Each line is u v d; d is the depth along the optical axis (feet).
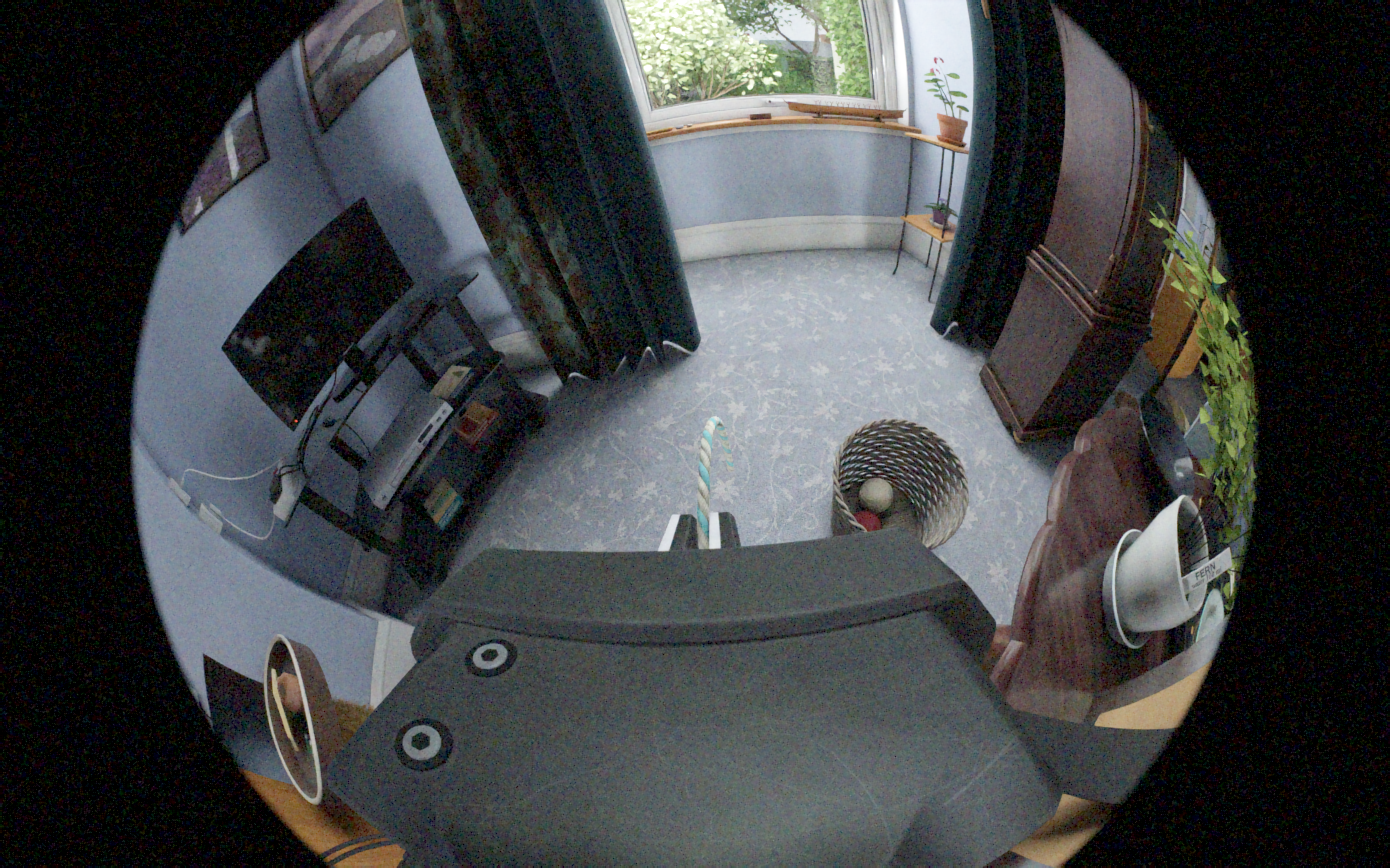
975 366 3.337
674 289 3.458
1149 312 1.016
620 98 1.824
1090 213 0.998
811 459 3.109
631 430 3.694
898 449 2.474
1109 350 1.488
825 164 4.132
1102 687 0.239
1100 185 0.730
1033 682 0.366
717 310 4.669
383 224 2.610
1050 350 1.955
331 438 1.632
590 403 4.055
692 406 3.730
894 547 0.183
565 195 2.418
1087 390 1.924
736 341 4.215
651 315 3.784
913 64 2.274
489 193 2.400
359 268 1.823
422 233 2.878
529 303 3.467
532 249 2.768
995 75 0.942
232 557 0.717
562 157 2.230
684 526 0.370
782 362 3.873
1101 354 1.546
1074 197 1.094
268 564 1.347
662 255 3.129
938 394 3.227
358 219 1.608
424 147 2.016
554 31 1.195
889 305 4.190
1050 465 2.419
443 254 3.178
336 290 1.683
